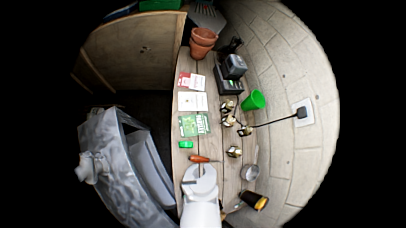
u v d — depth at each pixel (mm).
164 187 702
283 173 245
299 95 221
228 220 471
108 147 263
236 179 354
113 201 181
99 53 367
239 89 396
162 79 947
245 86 495
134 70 727
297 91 228
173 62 671
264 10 231
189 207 106
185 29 1666
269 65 347
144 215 212
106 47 359
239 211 408
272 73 338
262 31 323
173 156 321
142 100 1089
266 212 223
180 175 308
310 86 168
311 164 136
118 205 183
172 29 420
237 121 419
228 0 519
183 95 386
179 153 330
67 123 490
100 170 188
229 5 537
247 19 396
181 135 346
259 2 220
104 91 939
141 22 309
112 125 291
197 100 396
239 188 345
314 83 149
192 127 364
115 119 301
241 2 366
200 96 404
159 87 1098
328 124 100
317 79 132
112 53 444
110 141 273
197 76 426
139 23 310
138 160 709
